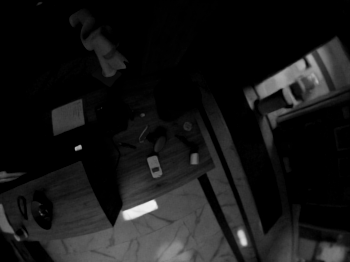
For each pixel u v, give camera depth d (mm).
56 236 223
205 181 1675
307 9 975
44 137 507
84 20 344
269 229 1909
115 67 563
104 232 1009
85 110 701
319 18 895
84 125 681
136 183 737
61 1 438
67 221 292
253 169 2033
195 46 2199
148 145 825
